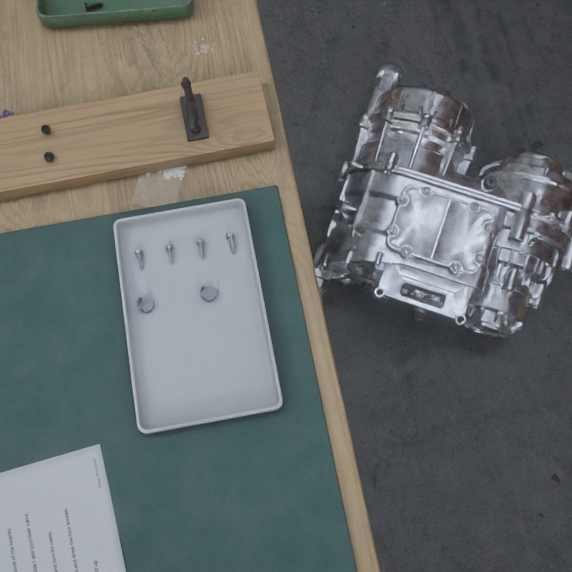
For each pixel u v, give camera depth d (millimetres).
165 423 579
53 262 631
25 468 573
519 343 1456
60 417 586
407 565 1325
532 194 1275
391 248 1264
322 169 1600
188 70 698
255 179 657
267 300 614
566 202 1300
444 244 1262
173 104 665
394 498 1365
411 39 1707
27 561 549
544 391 1423
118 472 570
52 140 656
